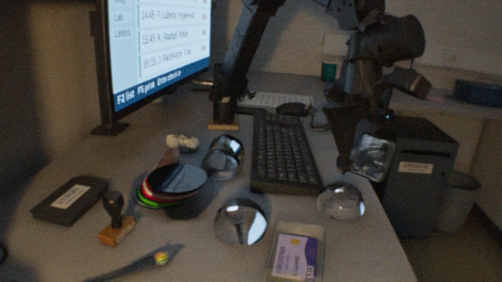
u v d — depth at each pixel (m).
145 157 0.682
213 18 1.699
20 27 0.545
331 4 0.500
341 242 0.449
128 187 0.562
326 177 0.637
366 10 0.454
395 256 0.421
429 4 1.560
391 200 1.532
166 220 0.480
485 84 1.436
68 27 0.699
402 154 1.439
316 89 1.418
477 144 1.804
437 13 1.572
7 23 0.511
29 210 0.446
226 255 0.416
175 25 0.691
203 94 1.225
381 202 1.553
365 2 0.446
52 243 0.406
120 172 0.612
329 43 1.649
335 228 0.480
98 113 0.888
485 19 1.545
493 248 1.513
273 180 0.574
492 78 1.656
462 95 1.442
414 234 1.593
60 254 0.389
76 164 0.631
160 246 0.424
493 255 1.461
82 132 0.813
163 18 0.626
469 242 1.569
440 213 1.628
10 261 0.363
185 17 0.741
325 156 0.734
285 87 1.419
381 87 0.455
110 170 0.617
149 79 0.606
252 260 0.409
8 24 0.513
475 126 1.749
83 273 0.363
